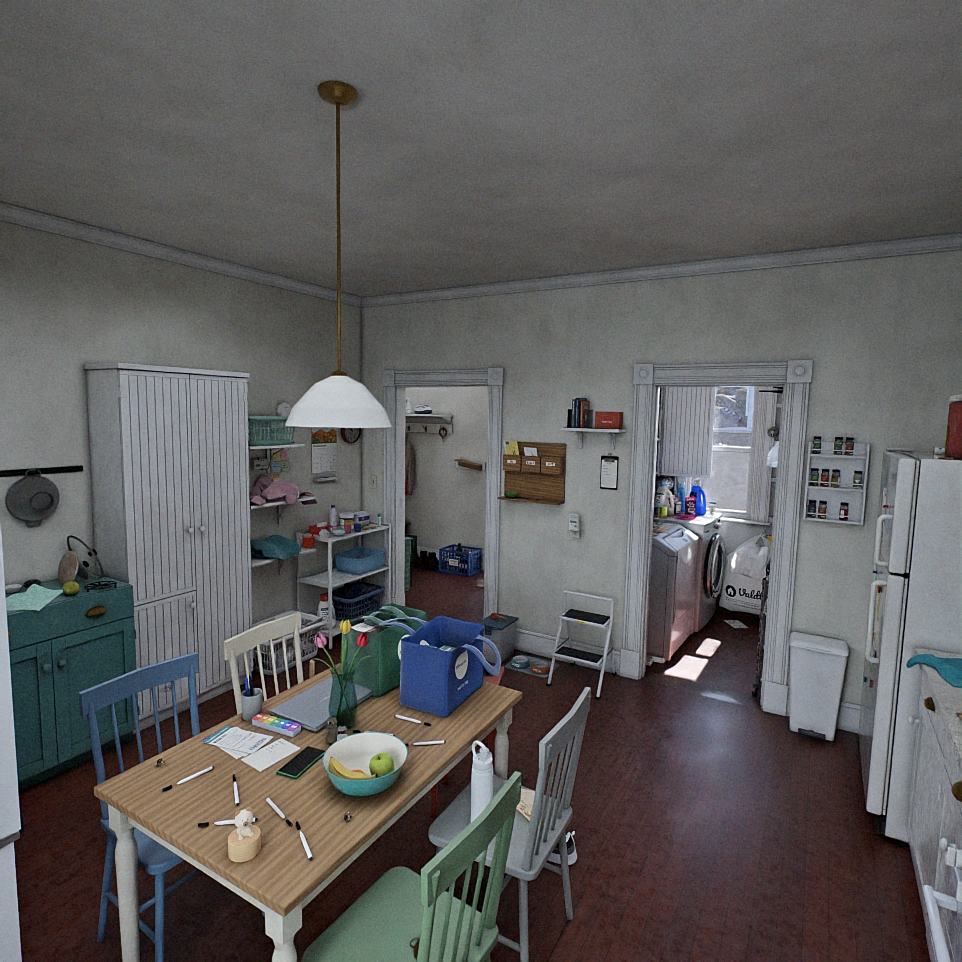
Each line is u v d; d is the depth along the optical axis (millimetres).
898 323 3234
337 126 1808
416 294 4793
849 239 3184
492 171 2378
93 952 1992
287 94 1826
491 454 4584
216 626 3717
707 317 3727
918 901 2270
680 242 3298
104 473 3255
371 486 5245
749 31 1486
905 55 1571
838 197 2585
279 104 1887
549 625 4465
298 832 1534
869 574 3396
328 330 4831
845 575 3457
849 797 2887
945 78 1673
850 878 2377
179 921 2119
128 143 2188
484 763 1956
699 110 1874
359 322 5141
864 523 3388
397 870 1797
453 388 6927
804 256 3405
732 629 5145
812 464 3493
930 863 2076
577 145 2134
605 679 4124
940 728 2048
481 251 3561
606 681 4094
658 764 3130
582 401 4048
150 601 3333
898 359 3247
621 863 2433
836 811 2782
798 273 3456
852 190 2503
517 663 4268
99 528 3328
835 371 3401
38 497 3033
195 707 2275
